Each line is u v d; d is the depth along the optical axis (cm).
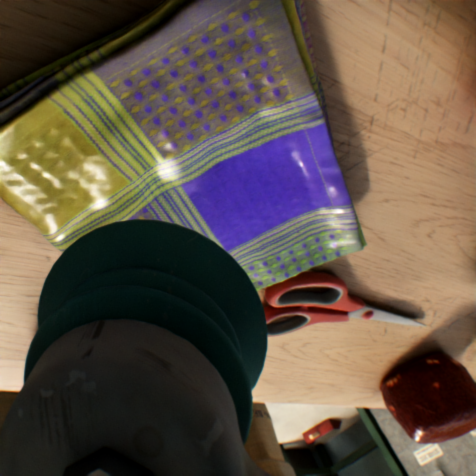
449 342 47.3
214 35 18.5
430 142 27.9
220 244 27.6
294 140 23.2
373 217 31.4
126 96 19.6
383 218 31.7
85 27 19.1
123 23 19.4
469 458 215.5
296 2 18.9
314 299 34.6
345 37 22.1
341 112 24.9
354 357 44.7
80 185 22.3
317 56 22.4
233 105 21.4
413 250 35.0
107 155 21.1
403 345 45.4
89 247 6.0
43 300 6.3
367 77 23.8
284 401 47.8
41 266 27.5
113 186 22.7
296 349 41.1
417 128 26.9
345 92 24.2
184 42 18.2
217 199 25.0
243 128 22.4
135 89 19.5
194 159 23.1
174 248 5.7
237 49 19.2
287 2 18.3
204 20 17.6
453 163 29.6
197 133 22.0
